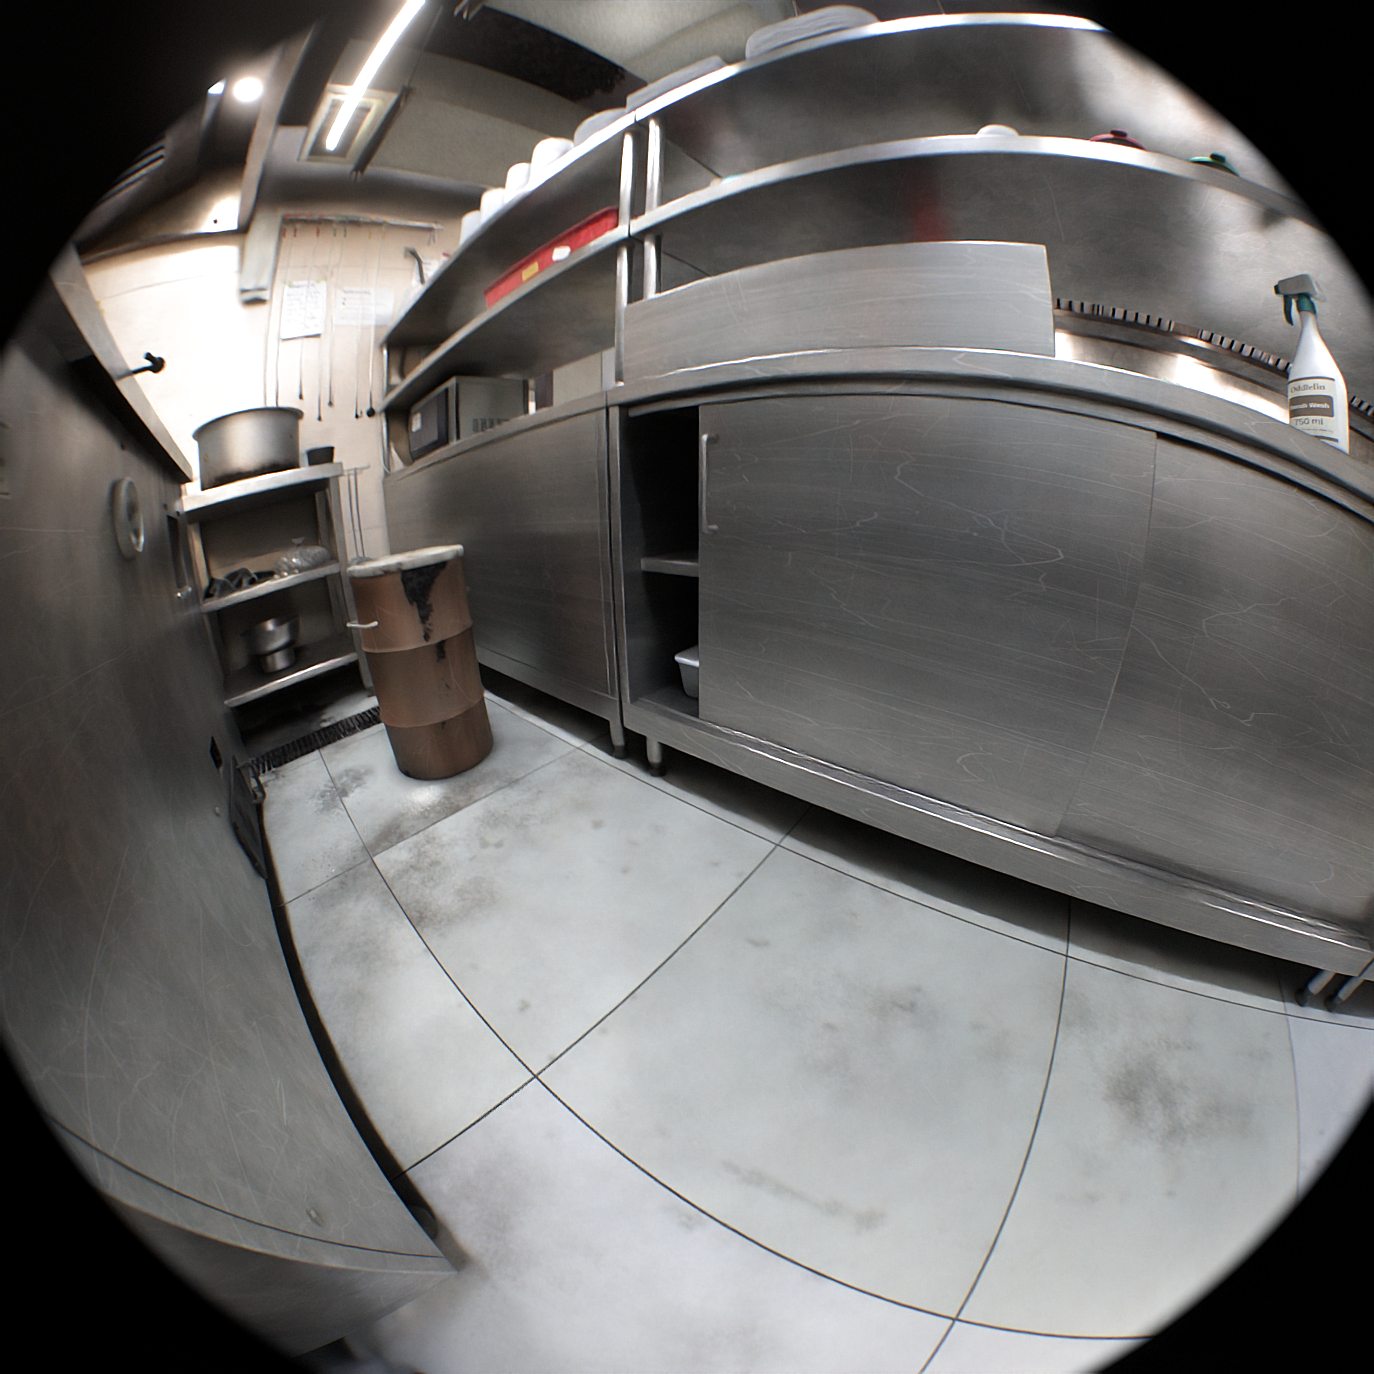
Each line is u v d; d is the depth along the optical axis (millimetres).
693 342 603
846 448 573
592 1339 127
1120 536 386
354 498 1564
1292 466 176
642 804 986
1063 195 228
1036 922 619
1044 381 351
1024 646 517
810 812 957
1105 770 493
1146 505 349
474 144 710
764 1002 558
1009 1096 359
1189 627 364
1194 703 380
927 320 401
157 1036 80
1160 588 380
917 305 398
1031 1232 176
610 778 1073
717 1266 223
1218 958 401
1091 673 464
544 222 772
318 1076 258
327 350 1169
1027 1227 185
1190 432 268
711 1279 208
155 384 595
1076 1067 361
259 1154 90
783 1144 363
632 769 1110
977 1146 310
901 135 382
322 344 1136
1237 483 256
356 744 1169
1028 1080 371
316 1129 175
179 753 329
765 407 618
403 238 1131
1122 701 455
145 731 239
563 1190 299
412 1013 484
